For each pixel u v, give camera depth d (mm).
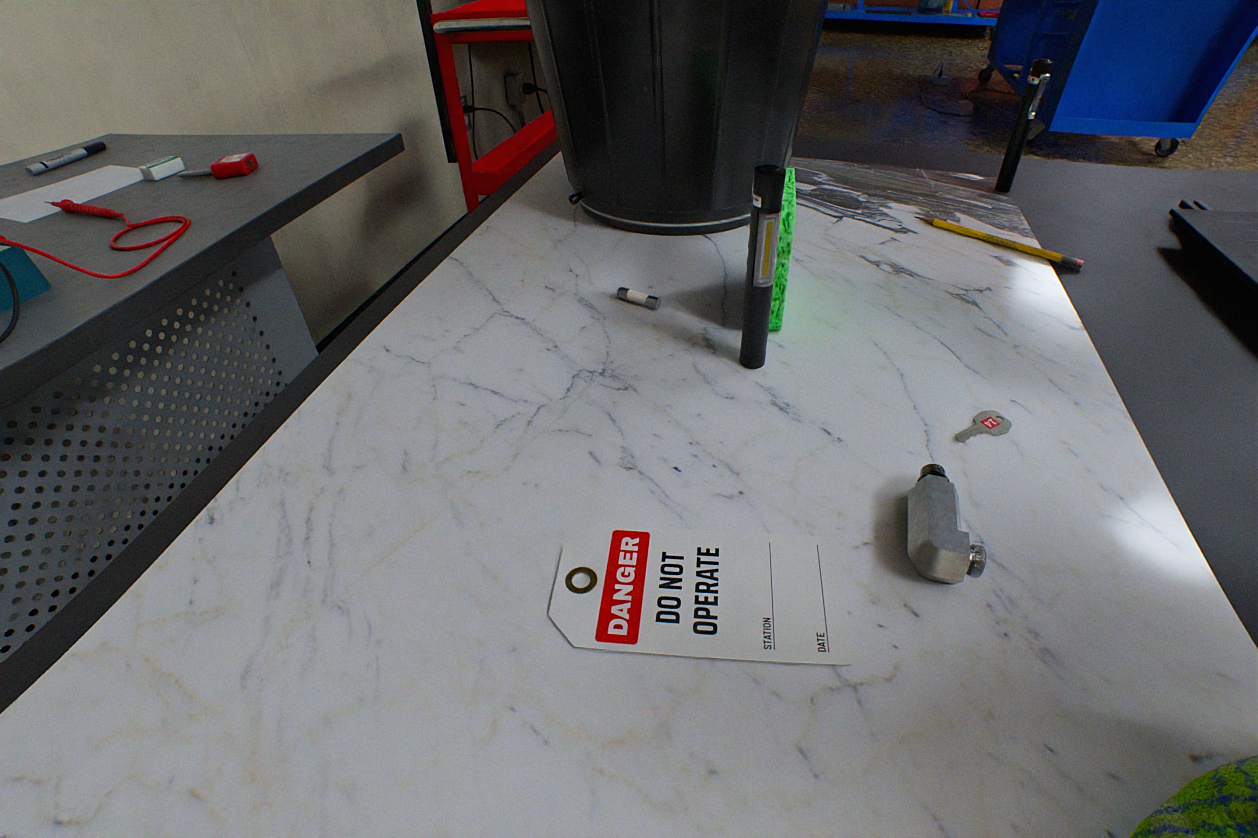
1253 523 323
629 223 617
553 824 233
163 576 329
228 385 773
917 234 608
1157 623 280
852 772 241
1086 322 482
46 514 578
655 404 424
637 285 545
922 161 777
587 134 563
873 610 298
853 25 5942
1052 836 218
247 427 427
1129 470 356
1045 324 480
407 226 1897
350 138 817
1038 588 300
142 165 805
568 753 254
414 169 1873
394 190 1801
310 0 1355
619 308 518
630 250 597
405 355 482
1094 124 2646
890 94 3742
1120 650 272
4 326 473
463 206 2188
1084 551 315
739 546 331
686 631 295
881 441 387
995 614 291
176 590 322
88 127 976
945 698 262
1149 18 2494
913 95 3724
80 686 281
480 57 2094
